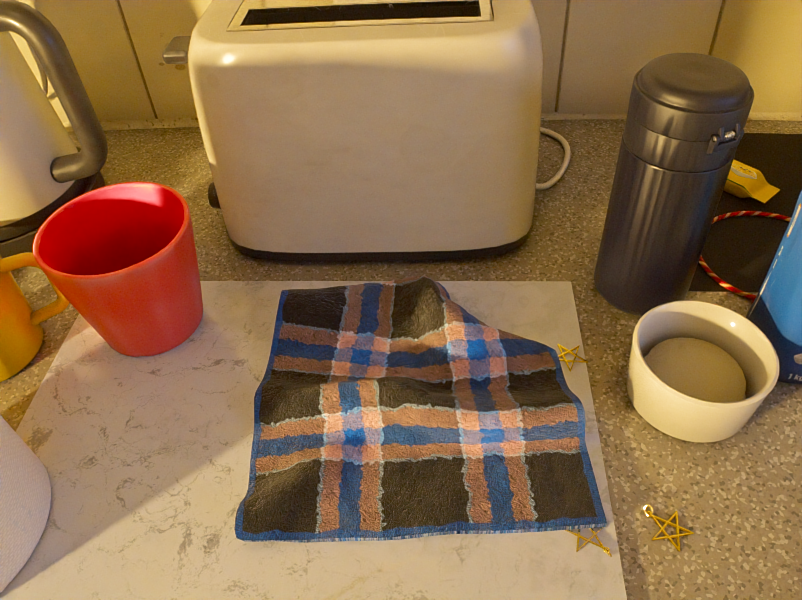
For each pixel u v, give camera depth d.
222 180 0.506
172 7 0.645
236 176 0.496
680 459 0.405
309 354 0.472
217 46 0.433
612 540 0.367
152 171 0.672
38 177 0.567
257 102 0.449
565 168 0.629
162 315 0.453
